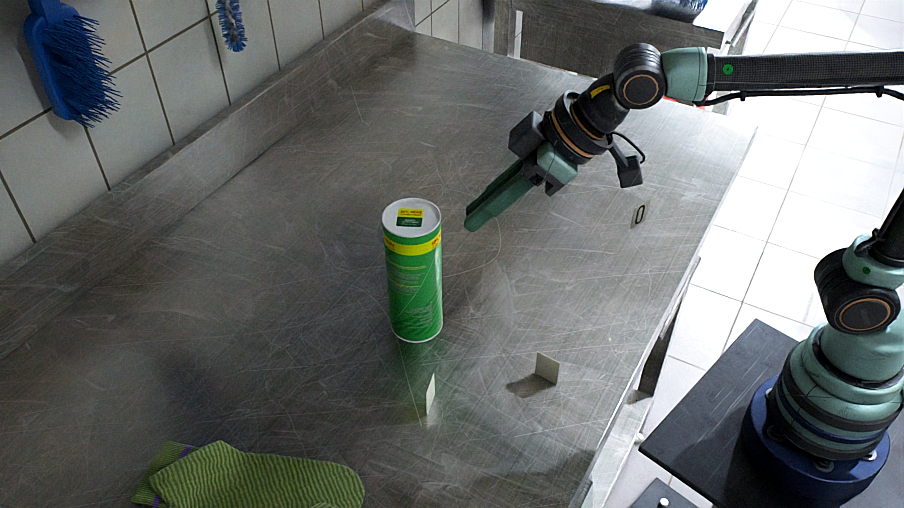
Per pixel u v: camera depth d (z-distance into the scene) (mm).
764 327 1211
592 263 1059
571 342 957
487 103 1354
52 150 930
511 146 759
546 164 738
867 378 889
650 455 1049
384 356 943
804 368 947
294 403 893
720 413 1095
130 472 829
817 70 670
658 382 1734
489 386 909
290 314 994
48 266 954
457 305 1004
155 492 775
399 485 816
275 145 1266
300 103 1292
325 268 1055
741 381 1135
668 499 1771
